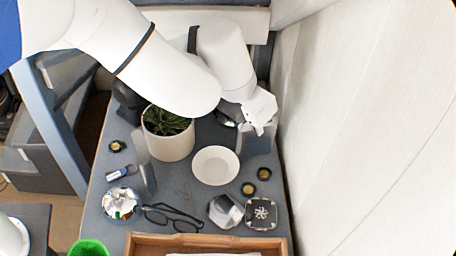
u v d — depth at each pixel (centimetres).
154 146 70.5
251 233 64.0
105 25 33.2
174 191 69.4
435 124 22.7
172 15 70.0
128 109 77.8
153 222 64.0
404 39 26.9
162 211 66.3
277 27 73.4
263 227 64.0
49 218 61.7
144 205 63.9
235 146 78.6
